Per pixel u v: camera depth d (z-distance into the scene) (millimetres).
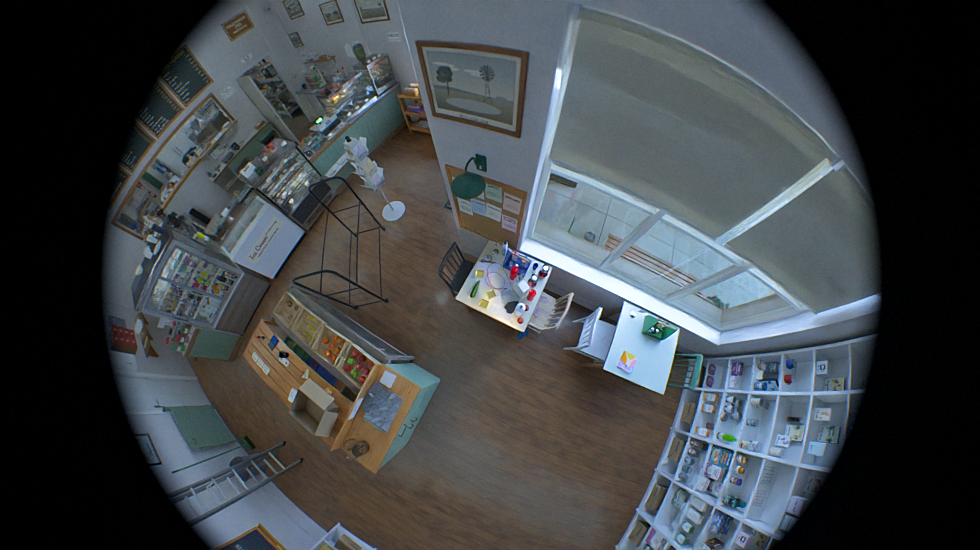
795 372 1202
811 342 1028
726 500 1094
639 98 763
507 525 1987
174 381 1935
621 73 711
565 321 2854
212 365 2549
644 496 2009
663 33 483
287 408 2421
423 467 2250
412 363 2643
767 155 594
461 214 2264
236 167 3283
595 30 606
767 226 829
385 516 1994
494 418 2464
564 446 2326
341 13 2311
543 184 1618
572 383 2586
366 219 3446
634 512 1947
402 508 2048
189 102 1875
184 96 1727
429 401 2533
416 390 1810
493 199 1792
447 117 1212
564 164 1294
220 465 1586
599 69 740
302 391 1598
